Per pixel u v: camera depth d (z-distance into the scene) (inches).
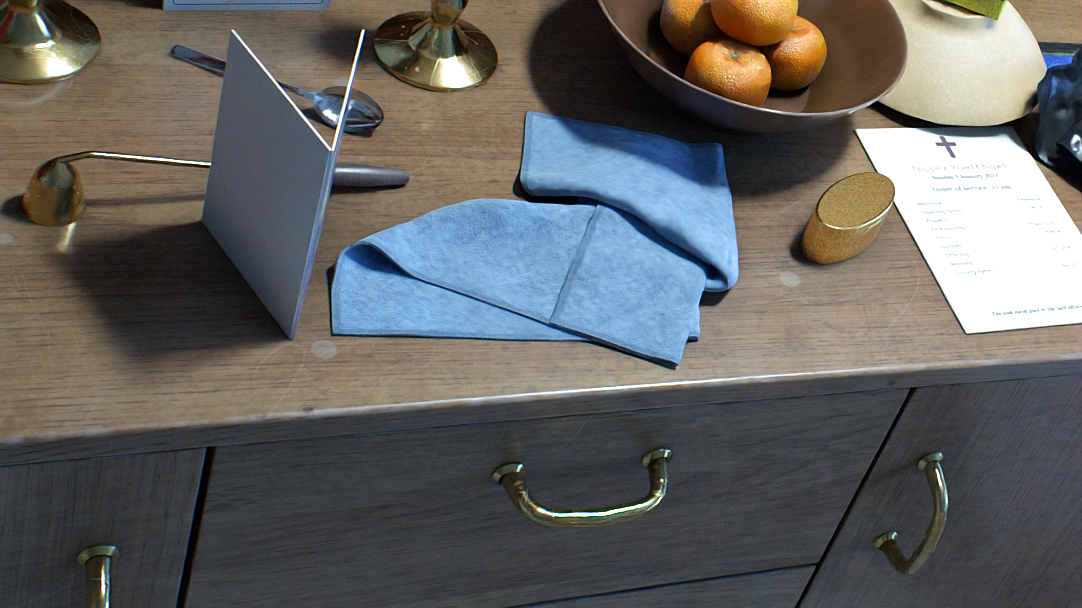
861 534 50.21
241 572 40.39
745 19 48.10
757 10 48.04
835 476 47.45
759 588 50.12
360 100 44.36
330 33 46.70
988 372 46.43
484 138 45.72
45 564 37.62
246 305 38.87
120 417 35.66
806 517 48.37
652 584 47.71
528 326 41.21
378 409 38.05
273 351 38.19
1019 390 47.99
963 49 53.21
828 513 48.68
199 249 39.60
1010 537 53.88
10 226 38.30
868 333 45.33
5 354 35.86
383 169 42.80
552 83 48.41
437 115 45.75
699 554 47.57
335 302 39.71
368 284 40.45
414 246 41.54
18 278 37.35
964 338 46.52
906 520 50.65
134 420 35.71
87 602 39.03
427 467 40.30
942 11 53.38
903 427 47.03
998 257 49.51
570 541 44.70
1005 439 49.57
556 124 47.05
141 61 43.44
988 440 49.24
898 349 45.28
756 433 44.52
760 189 48.16
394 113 45.23
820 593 51.72
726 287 43.80
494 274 41.99
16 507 36.06
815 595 51.69
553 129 46.85
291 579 41.30
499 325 40.92
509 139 46.04
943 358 45.63
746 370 42.76
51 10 43.08
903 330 45.90
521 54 48.89
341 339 39.08
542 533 43.97
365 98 44.30
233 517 38.90
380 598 43.23
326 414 37.49
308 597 42.05
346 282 40.24
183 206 40.39
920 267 48.09
